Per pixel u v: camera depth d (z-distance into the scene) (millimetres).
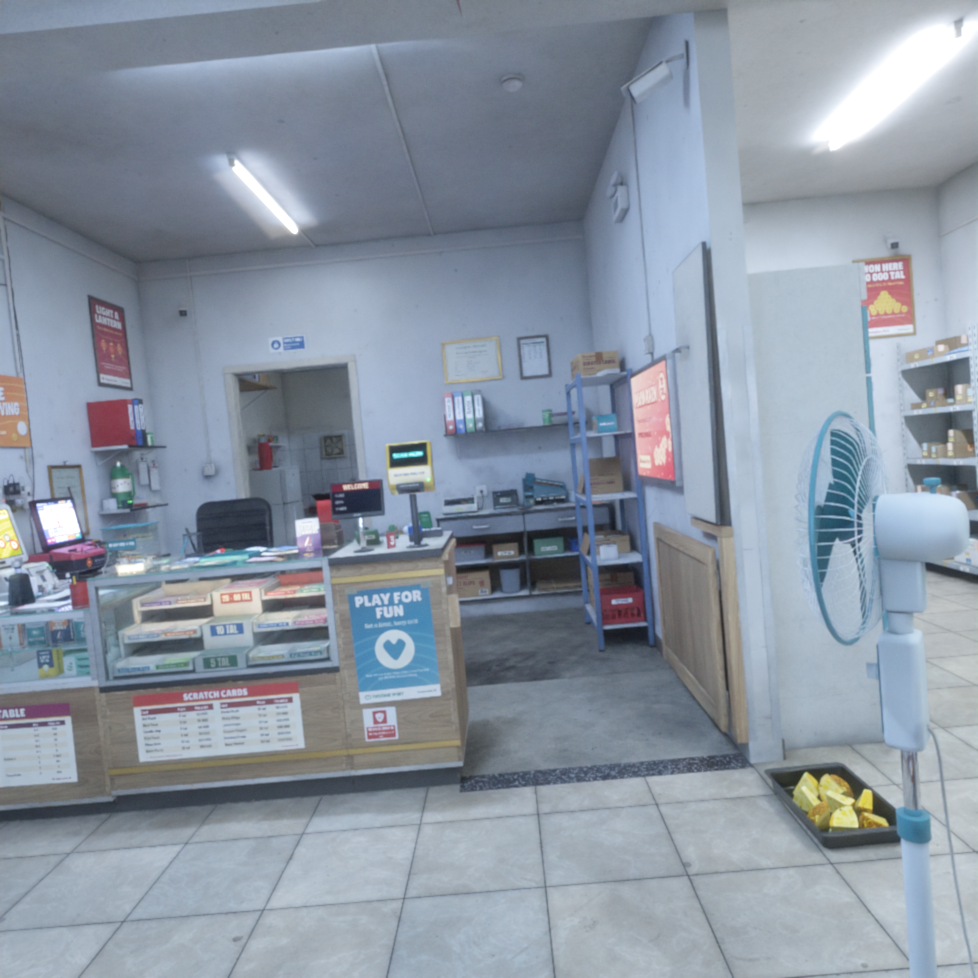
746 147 4482
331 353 5712
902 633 1196
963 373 5480
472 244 5659
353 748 2631
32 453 4191
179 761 2643
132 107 3341
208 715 2633
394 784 2668
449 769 2663
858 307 2616
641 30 3093
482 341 5687
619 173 3831
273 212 4856
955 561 5194
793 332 2623
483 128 3888
